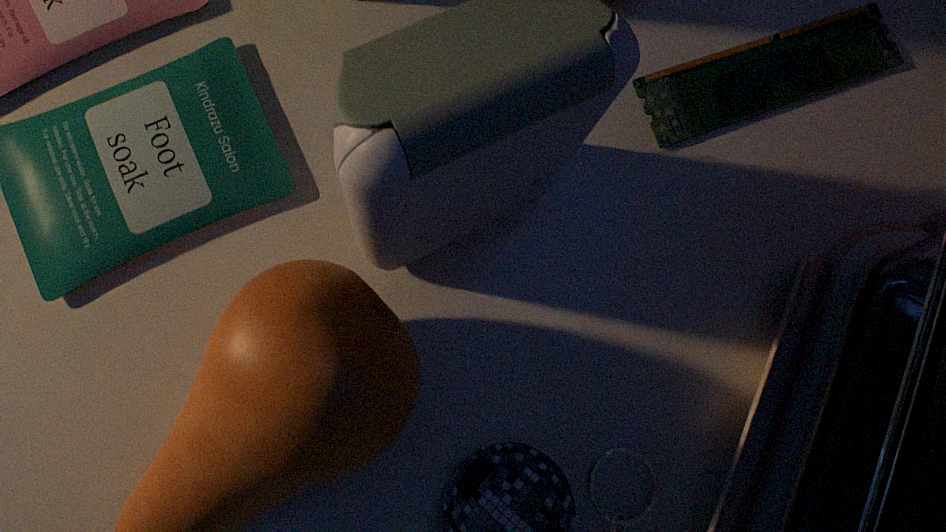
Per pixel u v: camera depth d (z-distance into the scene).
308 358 0.169
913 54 0.291
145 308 0.230
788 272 0.263
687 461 0.244
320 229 0.243
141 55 0.247
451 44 0.151
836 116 0.280
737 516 0.236
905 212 0.276
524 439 0.238
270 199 0.239
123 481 0.219
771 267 0.263
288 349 0.170
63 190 0.227
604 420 0.243
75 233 0.225
